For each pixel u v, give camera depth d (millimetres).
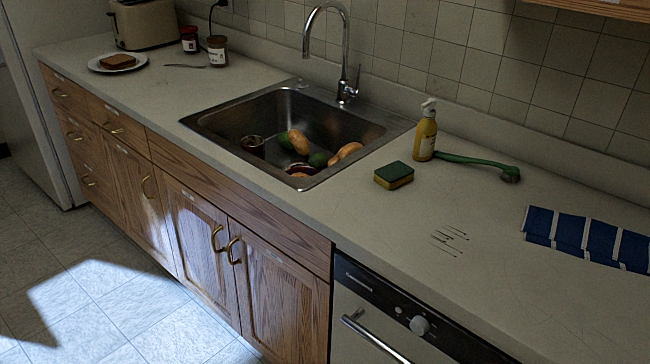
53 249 2299
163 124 1470
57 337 1877
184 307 2019
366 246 1020
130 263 2232
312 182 1215
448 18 1320
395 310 1038
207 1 2048
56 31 2105
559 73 1180
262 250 1365
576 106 1185
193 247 1729
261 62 1951
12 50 2006
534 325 853
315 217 1100
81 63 1892
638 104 1090
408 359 1017
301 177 1235
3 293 2060
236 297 1645
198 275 1815
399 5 1410
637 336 838
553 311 881
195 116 1517
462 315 895
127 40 1970
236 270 1549
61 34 2125
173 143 1474
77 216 2516
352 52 1610
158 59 1952
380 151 1363
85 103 1872
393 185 1193
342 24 1589
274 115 1762
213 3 2025
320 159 1570
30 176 2704
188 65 1883
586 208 1155
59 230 2418
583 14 1090
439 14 1334
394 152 1360
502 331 842
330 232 1076
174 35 2099
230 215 1426
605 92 1127
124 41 1975
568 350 810
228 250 1431
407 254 1002
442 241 1040
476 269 969
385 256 995
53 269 2187
